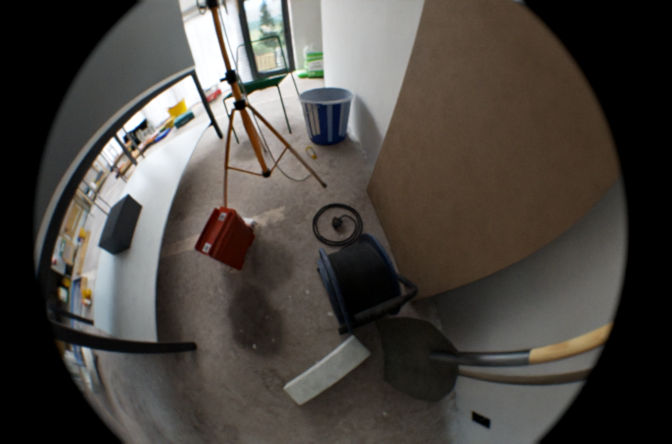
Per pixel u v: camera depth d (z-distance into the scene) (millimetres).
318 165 1049
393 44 387
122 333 302
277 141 1213
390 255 760
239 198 947
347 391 484
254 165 1085
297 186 968
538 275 173
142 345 249
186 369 466
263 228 843
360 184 964
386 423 381
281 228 841
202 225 866
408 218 600
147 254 524
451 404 372
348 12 466
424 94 352
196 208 932
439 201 430
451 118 302
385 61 497
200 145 1345
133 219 590
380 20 340
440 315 597
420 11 169
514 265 250
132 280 453
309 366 542
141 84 240
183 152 911
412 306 644
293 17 1394
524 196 176
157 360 443
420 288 569
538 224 151
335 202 906
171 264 744
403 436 323
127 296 408
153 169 882
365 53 596
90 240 844
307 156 1098
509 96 129
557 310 98
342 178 989
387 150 640
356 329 615
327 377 472
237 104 514
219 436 278
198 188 1022
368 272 437
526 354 102
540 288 162
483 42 97
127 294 413
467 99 231
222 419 353
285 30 1705
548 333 104
